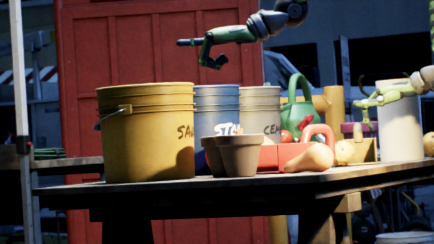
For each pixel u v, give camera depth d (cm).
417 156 358.4
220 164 303.8
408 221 916.2
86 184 318.2
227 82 748.1
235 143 291.7
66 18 751.3
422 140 361.2
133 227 322.7
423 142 377.6
